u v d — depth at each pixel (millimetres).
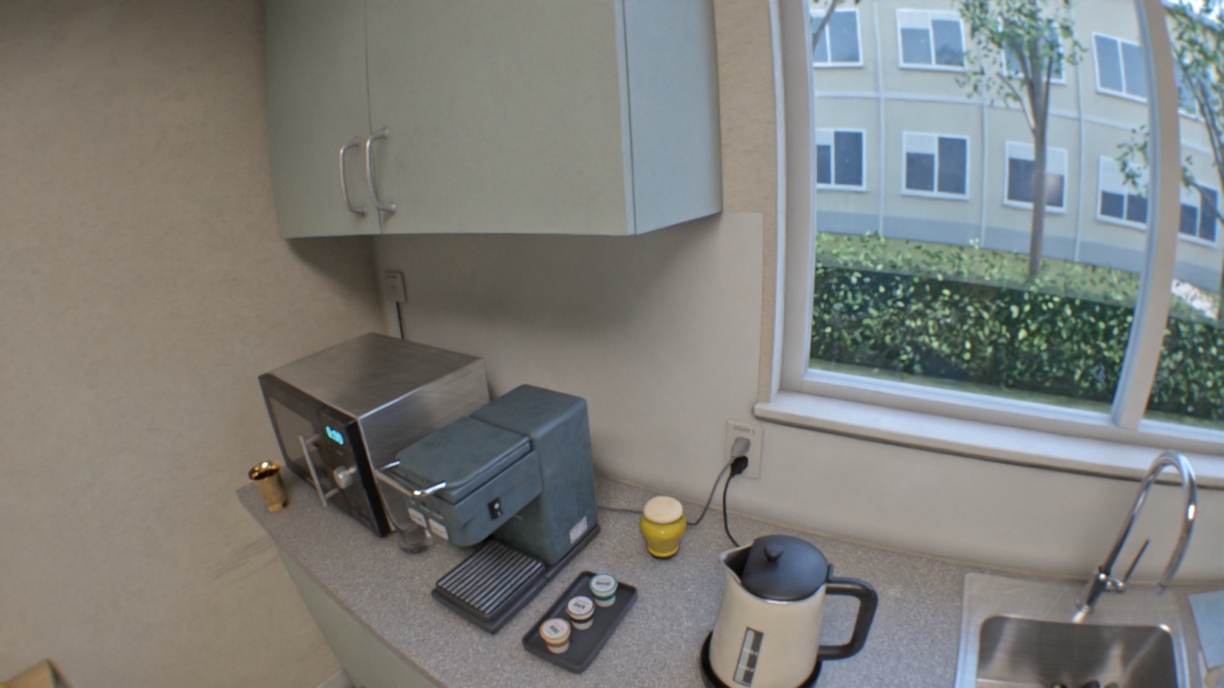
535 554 850
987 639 626
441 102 673
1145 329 527
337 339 1345
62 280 648
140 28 667
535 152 614
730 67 742
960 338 3719
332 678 1328
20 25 342
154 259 857
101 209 713
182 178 883
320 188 919
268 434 1175
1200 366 2403
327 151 871
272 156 1017
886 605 702
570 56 545
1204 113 2806
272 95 954
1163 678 329
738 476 970
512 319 1164
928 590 710
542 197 630
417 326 1379
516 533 858
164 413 911
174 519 925
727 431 947
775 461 916
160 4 688
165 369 910
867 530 850
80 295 695
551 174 612
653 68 581
